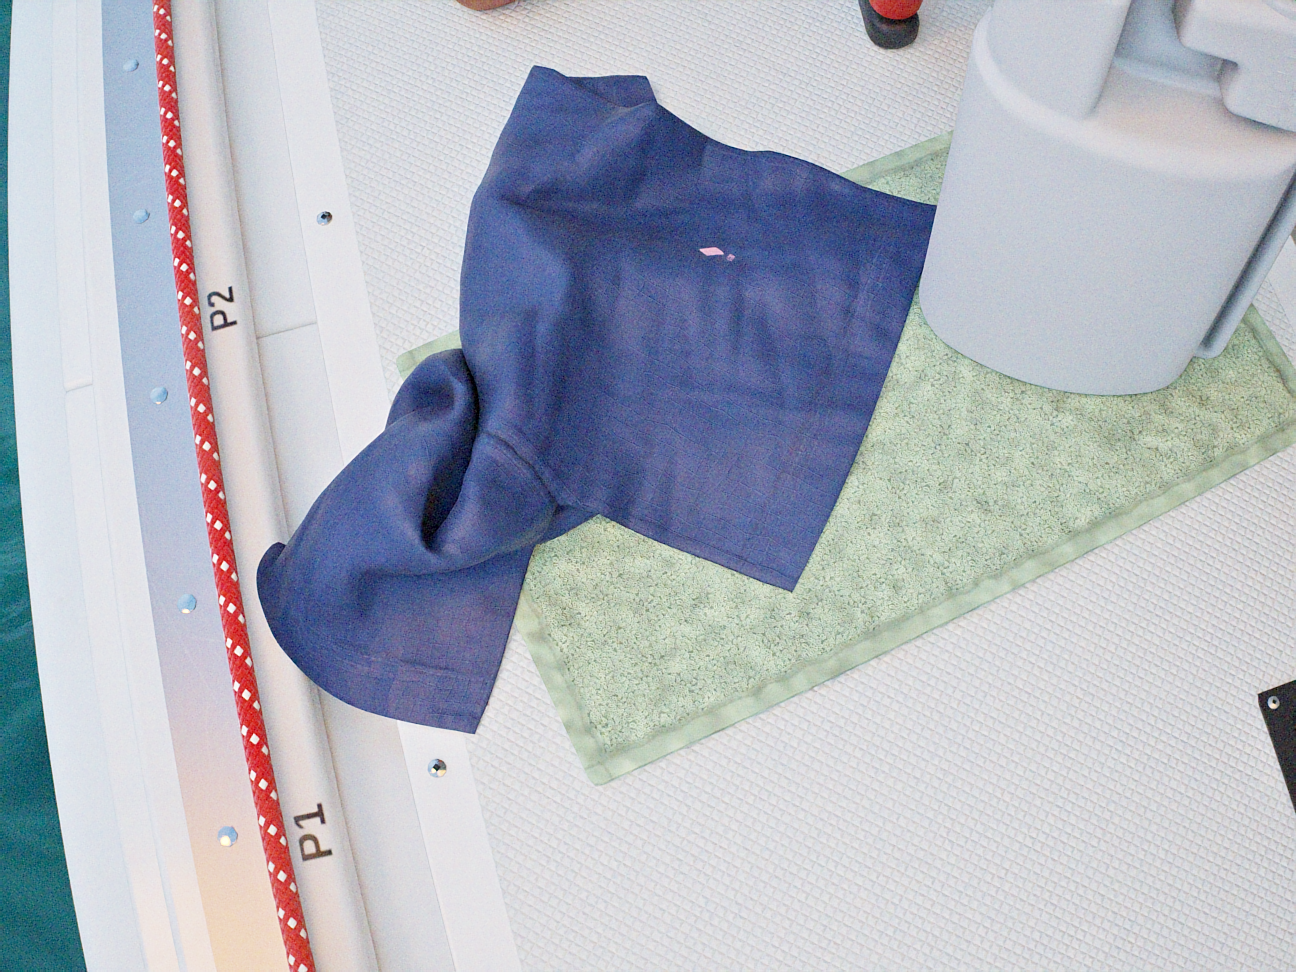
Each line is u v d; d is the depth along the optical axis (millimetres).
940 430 626
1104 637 591
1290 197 516
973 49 497
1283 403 628
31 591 856
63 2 816
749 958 544
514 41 726
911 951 542
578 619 597
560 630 596
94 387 671
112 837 790
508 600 599
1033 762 571
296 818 585
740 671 586
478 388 608
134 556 634
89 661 834
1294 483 616
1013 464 619
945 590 597
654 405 618
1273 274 662
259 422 663
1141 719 576
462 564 564
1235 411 627
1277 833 553
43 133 999
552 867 560
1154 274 536
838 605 596
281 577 614
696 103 706
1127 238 518
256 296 722
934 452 622
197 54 752
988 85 492
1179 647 588
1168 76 485
